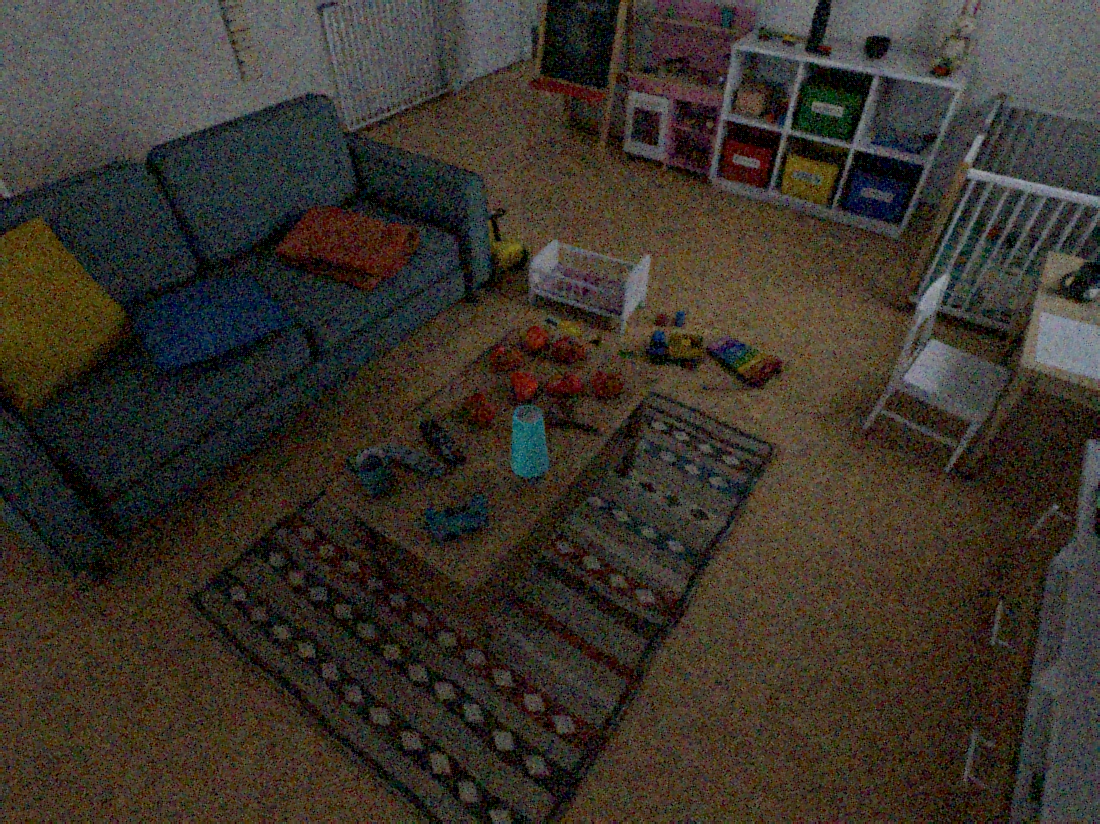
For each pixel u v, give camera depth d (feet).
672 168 13.272
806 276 10.355
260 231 8.130
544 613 6.073
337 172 8.778
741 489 7.142
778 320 9.491
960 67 9.949
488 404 5.905
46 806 4.922
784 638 5.934
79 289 6.240
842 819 4.893
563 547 6.599
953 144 10.933
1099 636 4.297
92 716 5.399
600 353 6.697
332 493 5.349
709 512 6.909
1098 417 8.059
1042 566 5.383
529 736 5.276
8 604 6.131
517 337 6.883
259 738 5.283
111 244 6.792
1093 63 9.390
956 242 10.619
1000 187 10.773
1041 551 5.484
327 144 8.517
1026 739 4.363
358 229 8.051
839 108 10.568
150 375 6.457
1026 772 4.216
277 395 7.103
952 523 6.878
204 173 7.348
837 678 5.670
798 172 11.531
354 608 6.097
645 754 5.213
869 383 8.495
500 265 9.802
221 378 6.468
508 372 6.470
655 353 8.661
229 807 4.925
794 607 6.160
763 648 5.863
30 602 6.147
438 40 15.503
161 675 5.651
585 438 5.820
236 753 5.200
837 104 10.552
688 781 5.074
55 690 5.552
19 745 5.233
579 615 6.057
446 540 5.022
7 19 8.976
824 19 10.116
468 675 5.646
